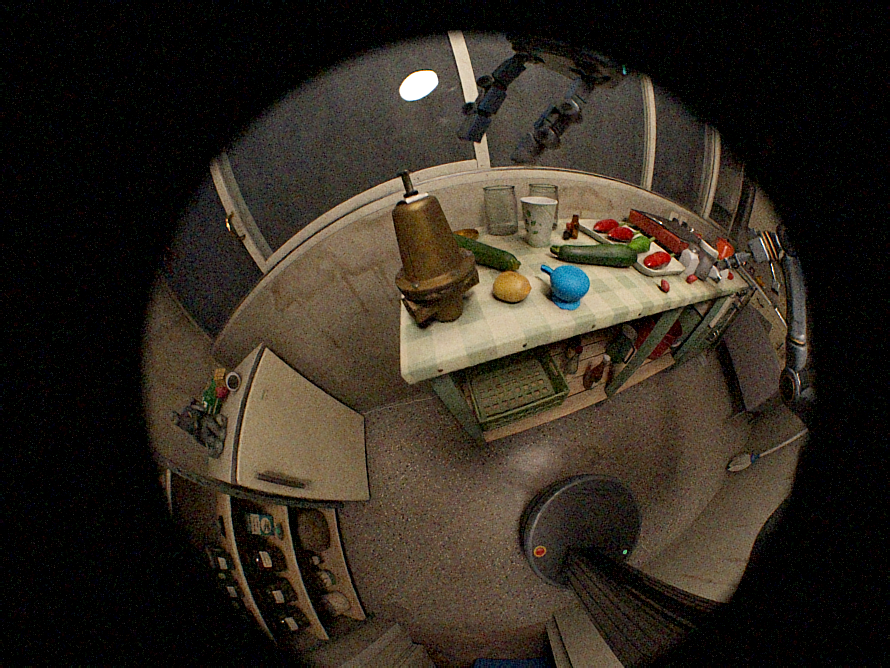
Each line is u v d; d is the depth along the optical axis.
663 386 0.973
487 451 0.987
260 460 0.331
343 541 0.741
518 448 0.972
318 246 0.373
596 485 0.600
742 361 0.505
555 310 0.268
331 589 0.449
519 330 0.257
